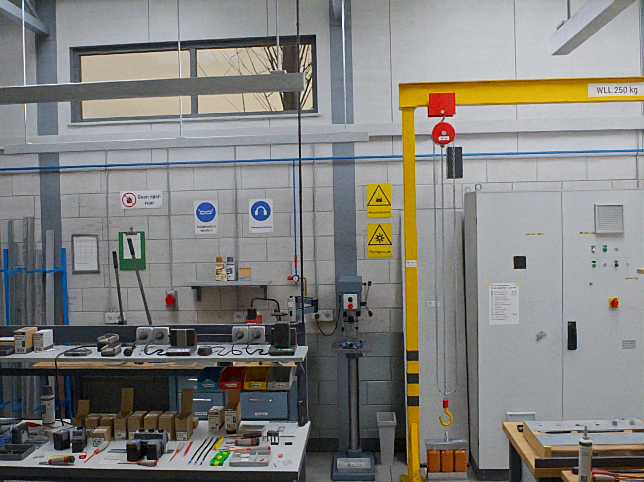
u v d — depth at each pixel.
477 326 4.490
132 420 2.962
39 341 3.140
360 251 5.120
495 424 4.472
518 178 5.013
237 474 2.589
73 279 5.296
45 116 5.259
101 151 5.241
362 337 5.142
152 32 5.177
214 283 4.989
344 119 5.086
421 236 5.044
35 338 3.141
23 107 5.276
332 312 5.108
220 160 5.133
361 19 5.055
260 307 5.193
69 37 5.227
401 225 5.066
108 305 5.283
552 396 4.437
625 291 4.377
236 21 5.125
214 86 2.712
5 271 5.274
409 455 4.356
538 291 4.419
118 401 5.305
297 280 5.061
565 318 4.412
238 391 3.223
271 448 2.836
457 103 4.250
